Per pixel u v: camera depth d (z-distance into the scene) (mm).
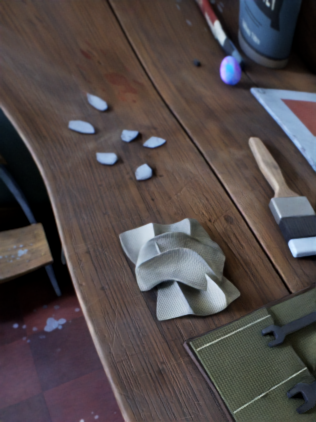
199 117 432
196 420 253
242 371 273
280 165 425
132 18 483
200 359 268
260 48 549
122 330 268
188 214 342
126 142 369
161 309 284
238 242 344
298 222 365
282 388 277
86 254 289
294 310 321
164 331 278
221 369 269
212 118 438
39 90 363
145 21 494
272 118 481
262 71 558
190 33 530
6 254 930
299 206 376
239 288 319
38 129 339
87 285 276
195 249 299
